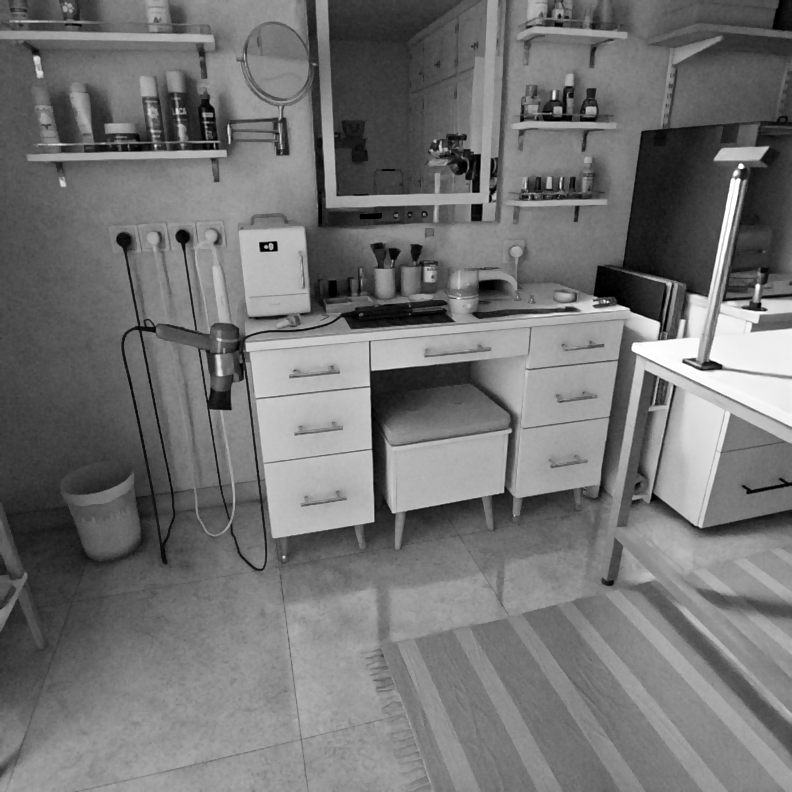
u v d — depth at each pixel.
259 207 1.752
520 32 1.753
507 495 2.140
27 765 1.171
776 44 1.818
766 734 1.210
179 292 1.786
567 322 1.659
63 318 1.725
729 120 2.053
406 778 1.145
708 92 1.990
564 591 1.651
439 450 1.721
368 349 1.538
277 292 1.583
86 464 1.919
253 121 1.522
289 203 1.771
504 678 1.365
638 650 1.436
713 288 1.176
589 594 1.638
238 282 1.822
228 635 1.510
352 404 1.589
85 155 1.462
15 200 1.574
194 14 1.518
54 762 1.178
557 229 2.042
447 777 1.141
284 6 1.566
